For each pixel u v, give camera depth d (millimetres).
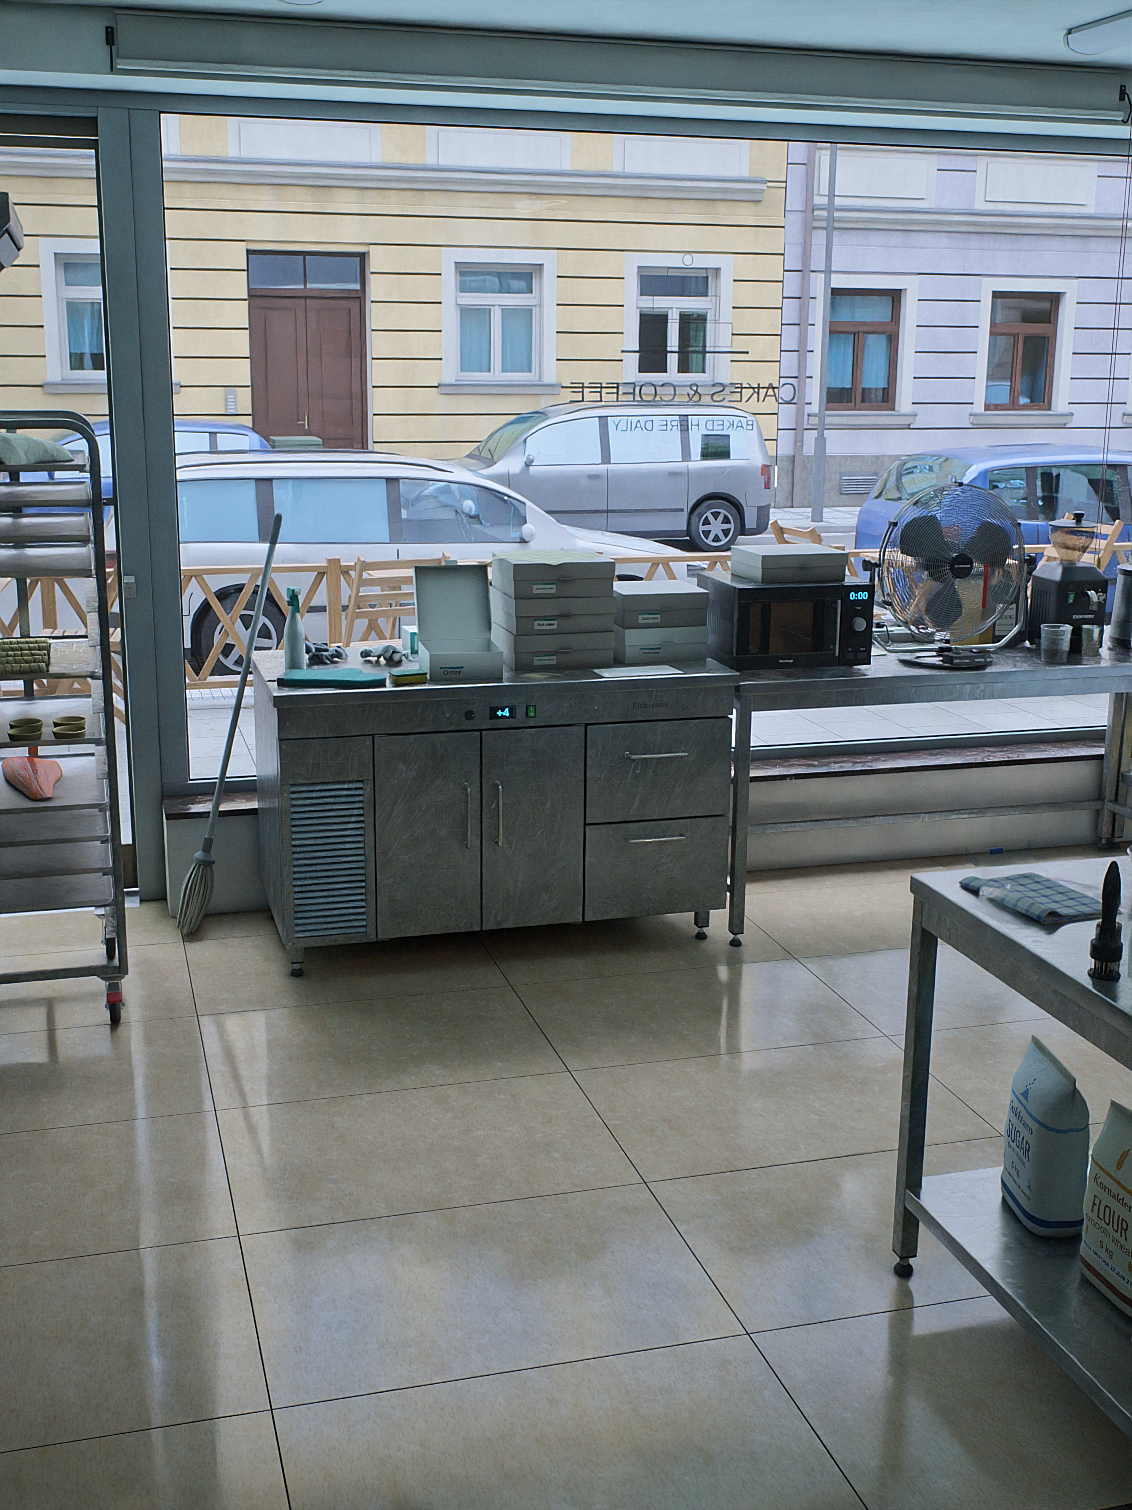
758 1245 3563
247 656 5253
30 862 4672
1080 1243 3196
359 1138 4023
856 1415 3001
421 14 4832
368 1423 2965
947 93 5488
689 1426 2966
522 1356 3165
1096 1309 2977
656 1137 4043
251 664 5295
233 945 5294
